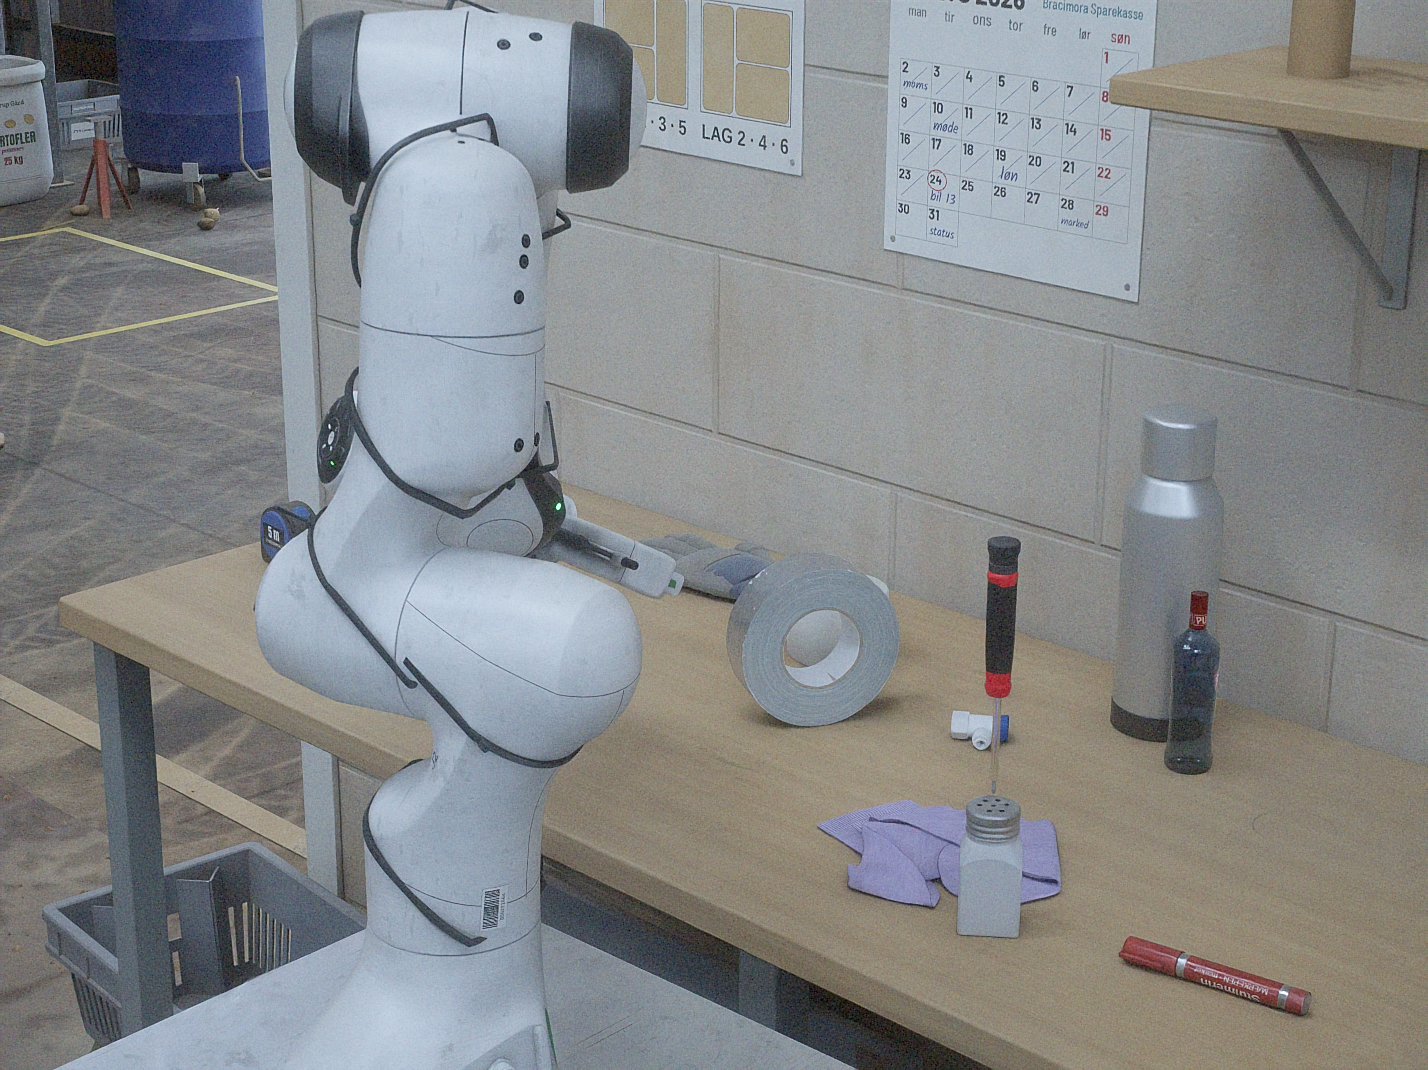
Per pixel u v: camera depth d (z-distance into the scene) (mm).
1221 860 1998
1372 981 1820
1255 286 2197
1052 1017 1768
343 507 1535
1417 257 2082
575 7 2717
